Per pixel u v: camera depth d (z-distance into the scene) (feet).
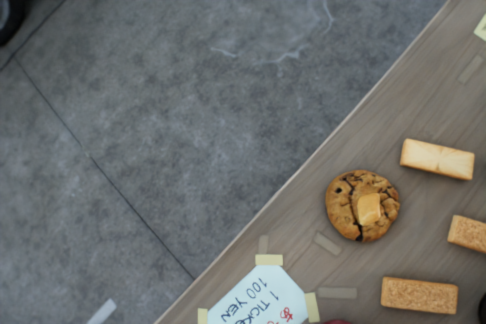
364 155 1.388
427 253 1.240
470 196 1.243
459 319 1.151
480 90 1.319
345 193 1.311
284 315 1.320
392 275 1.256
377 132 1.395
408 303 1.174
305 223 1.385
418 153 1.285
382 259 1.279
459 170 1.230
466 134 1.298
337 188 1.331
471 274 1.177
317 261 1.339
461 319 1.148
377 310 1.240
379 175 1.354
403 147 1.322
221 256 1.440
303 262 1.352
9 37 5.488
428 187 1.294
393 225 1.297
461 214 1.237
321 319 1.284
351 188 1.311
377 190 1.279
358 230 1.269
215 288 1.415
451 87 1.355
